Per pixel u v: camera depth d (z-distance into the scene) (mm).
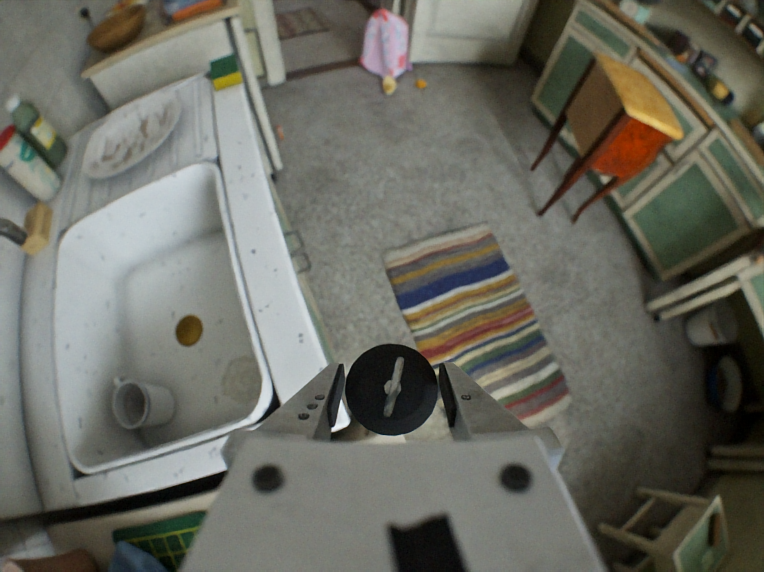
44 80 396
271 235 403
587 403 1196
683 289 1131
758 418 1094
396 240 1385
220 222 581
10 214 314
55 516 248
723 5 518
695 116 861
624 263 1473
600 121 962
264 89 1713
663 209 1225
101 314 448
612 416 1181
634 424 1172
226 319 535
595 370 1251
